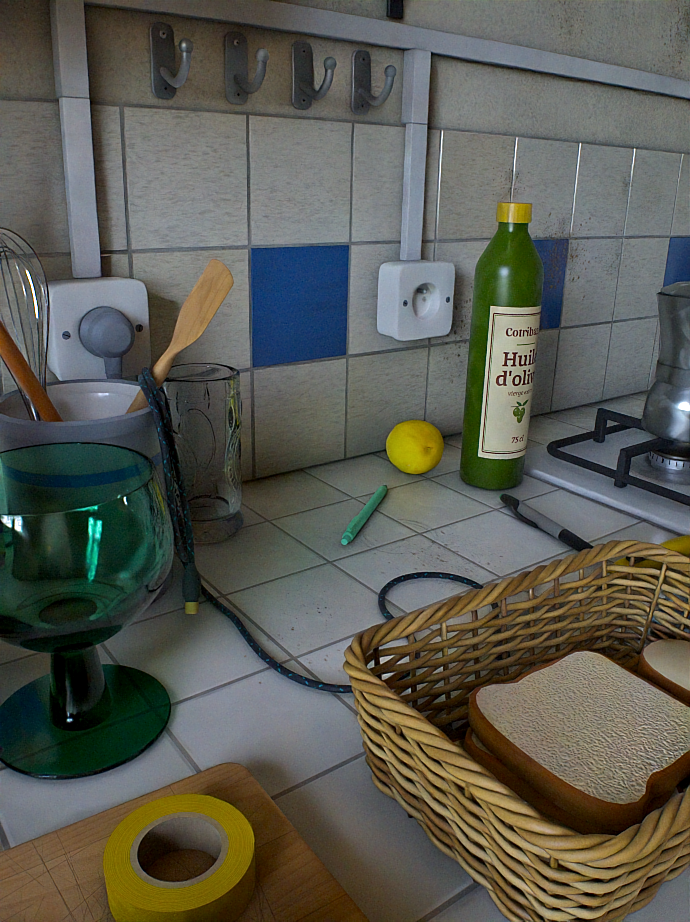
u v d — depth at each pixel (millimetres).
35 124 587
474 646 450
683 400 797
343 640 536
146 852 324
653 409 824
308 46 709
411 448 805
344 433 867
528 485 821
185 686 482
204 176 682
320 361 818
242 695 475
